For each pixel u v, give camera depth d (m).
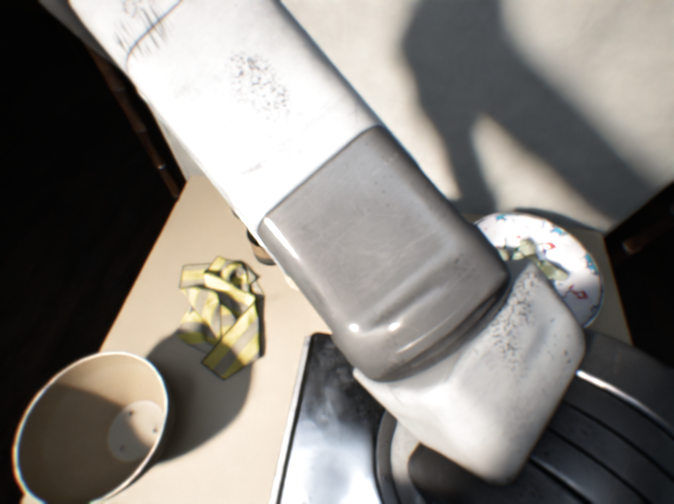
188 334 0.595
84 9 0.153
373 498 0.295
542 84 0.554
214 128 0.147
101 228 1.592
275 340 0.619
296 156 0.144
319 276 0.144
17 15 2.339
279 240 0.147
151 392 0.551
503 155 0.680
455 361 0.133
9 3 1.824
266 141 0.145
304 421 0.325
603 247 0.731
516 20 0.496
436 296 0.131
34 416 0.453
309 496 0.295
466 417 0.129
